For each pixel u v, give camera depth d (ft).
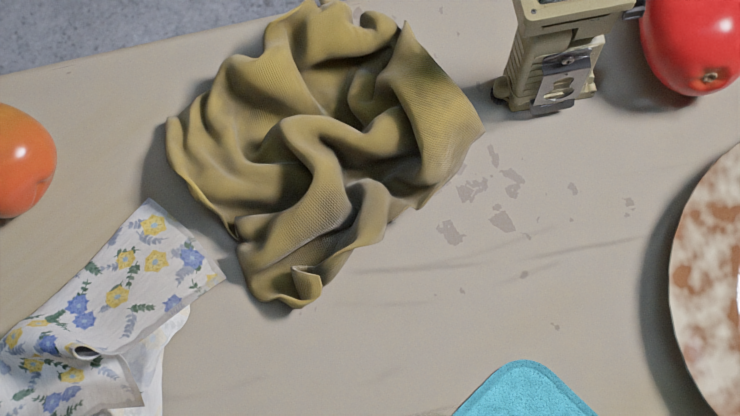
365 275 2.090
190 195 2.128
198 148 2.066
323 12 2.133
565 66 2.002
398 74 2.035
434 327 2.065
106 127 2.164
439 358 2.049
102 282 2.045
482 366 2.046
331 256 1.975
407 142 2.039
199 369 2.035
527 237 2.116
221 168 2.067
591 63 2.046
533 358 2.052
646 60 2.141
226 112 2.112
